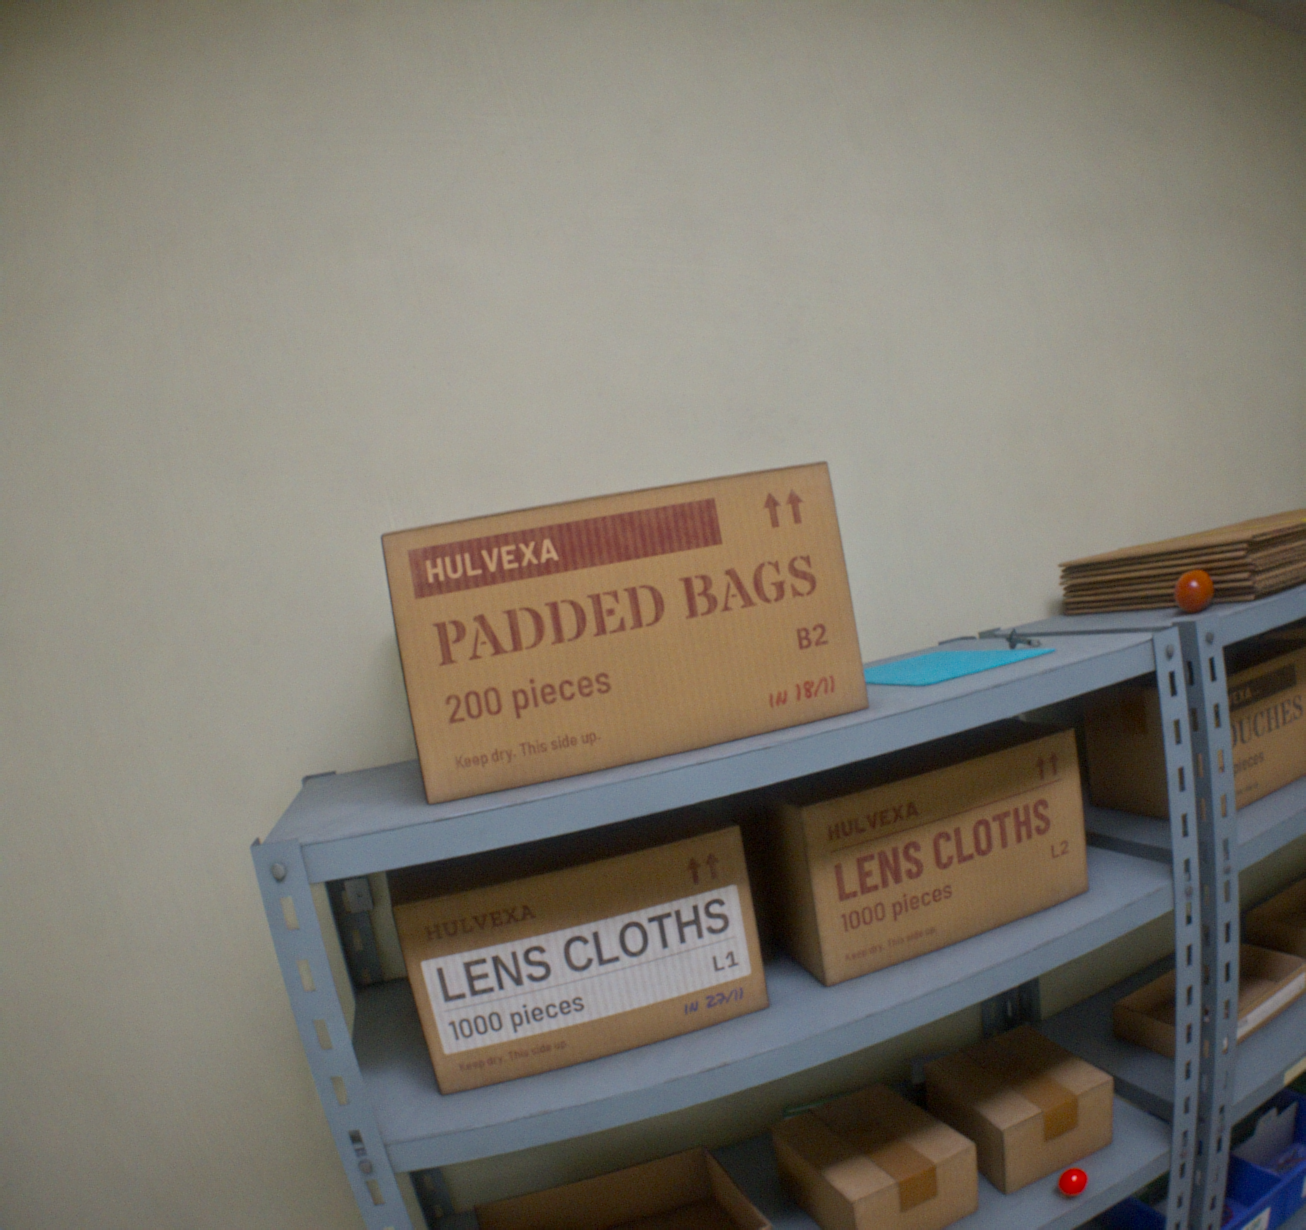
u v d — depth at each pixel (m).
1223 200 1.617
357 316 1.167
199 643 1.093
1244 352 1.594
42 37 1.039
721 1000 0.859
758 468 1.300
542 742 0.809
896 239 1.383
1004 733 1.022
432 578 0.794
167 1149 1.024
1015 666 0.949
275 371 1.135
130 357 1.081
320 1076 0.679
